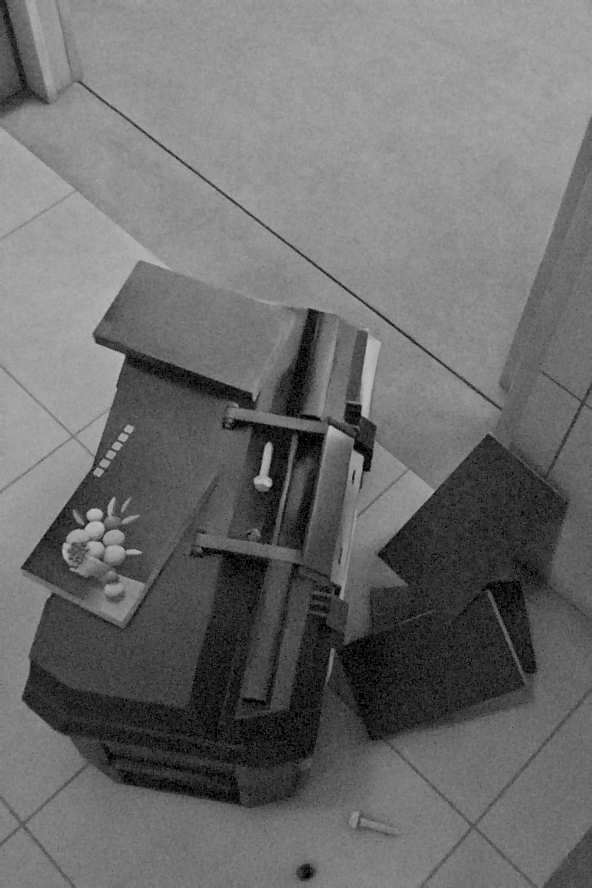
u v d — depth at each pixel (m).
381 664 1.065
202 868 1.008
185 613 0.860
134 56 1.623
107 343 0.990
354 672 1.072
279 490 0.927
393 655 1.062
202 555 0.884
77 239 1.425
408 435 1.269
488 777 1.058
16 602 1.147
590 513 1.009
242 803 1.021
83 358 1.321
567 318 0.848
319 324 1.001
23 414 1.275
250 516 0.921
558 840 1.027
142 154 1.512
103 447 0.942
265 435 0.963
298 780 1.053
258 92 1.586
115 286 1.383
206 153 1.515
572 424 0.937
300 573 0.870
